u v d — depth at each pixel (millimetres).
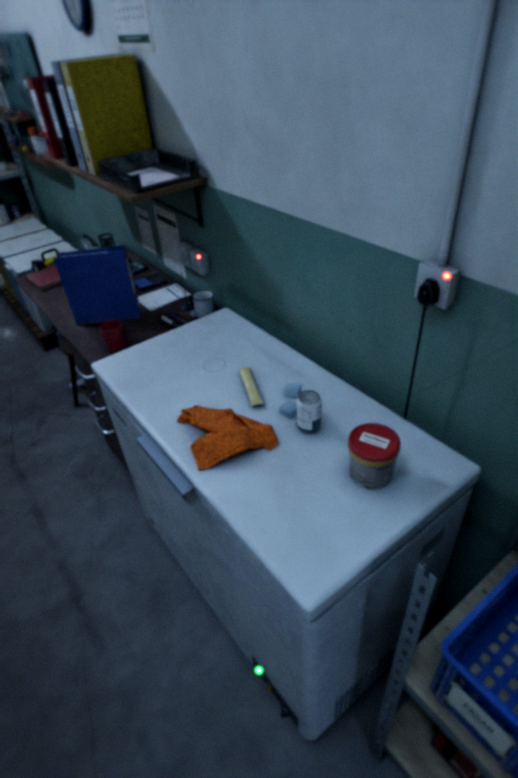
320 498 1110
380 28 974
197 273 2115
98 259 1877
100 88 1706
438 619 1713
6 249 3278
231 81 1403
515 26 789
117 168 1821
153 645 1709
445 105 936
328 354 1591
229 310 1830
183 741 1478
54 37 2267
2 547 2075
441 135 968
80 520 2159
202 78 1505
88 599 1862
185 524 1489
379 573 1052
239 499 1123
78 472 2390
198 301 1950
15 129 3496
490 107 872
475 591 1191
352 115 1117
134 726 1518
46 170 3307
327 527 1048
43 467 2433
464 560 1480
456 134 942
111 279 1933
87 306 1997
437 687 1028
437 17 879
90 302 1987
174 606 1817
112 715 1546
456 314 1120
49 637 1757
